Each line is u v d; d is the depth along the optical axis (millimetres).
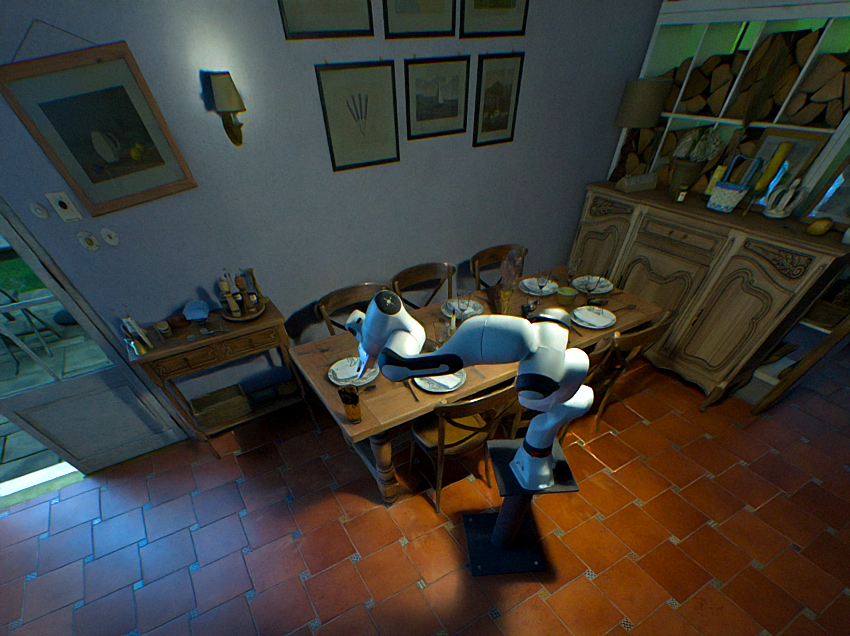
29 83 1267
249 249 1948
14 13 1170
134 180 1555
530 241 2874
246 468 2384
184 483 2317
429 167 2119
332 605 1791
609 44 2152
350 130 1810
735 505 2099
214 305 2050
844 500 2101
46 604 1834
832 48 1785
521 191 2529
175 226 1730
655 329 1638
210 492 2264
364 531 2055
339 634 1703
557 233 2957
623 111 2273
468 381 1615
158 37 1339
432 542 1999
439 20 1694
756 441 2415
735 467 2278
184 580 1895
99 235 1621
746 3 1853
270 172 1770
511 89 2039
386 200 2125
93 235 1609
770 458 2318
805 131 1833
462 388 1584
